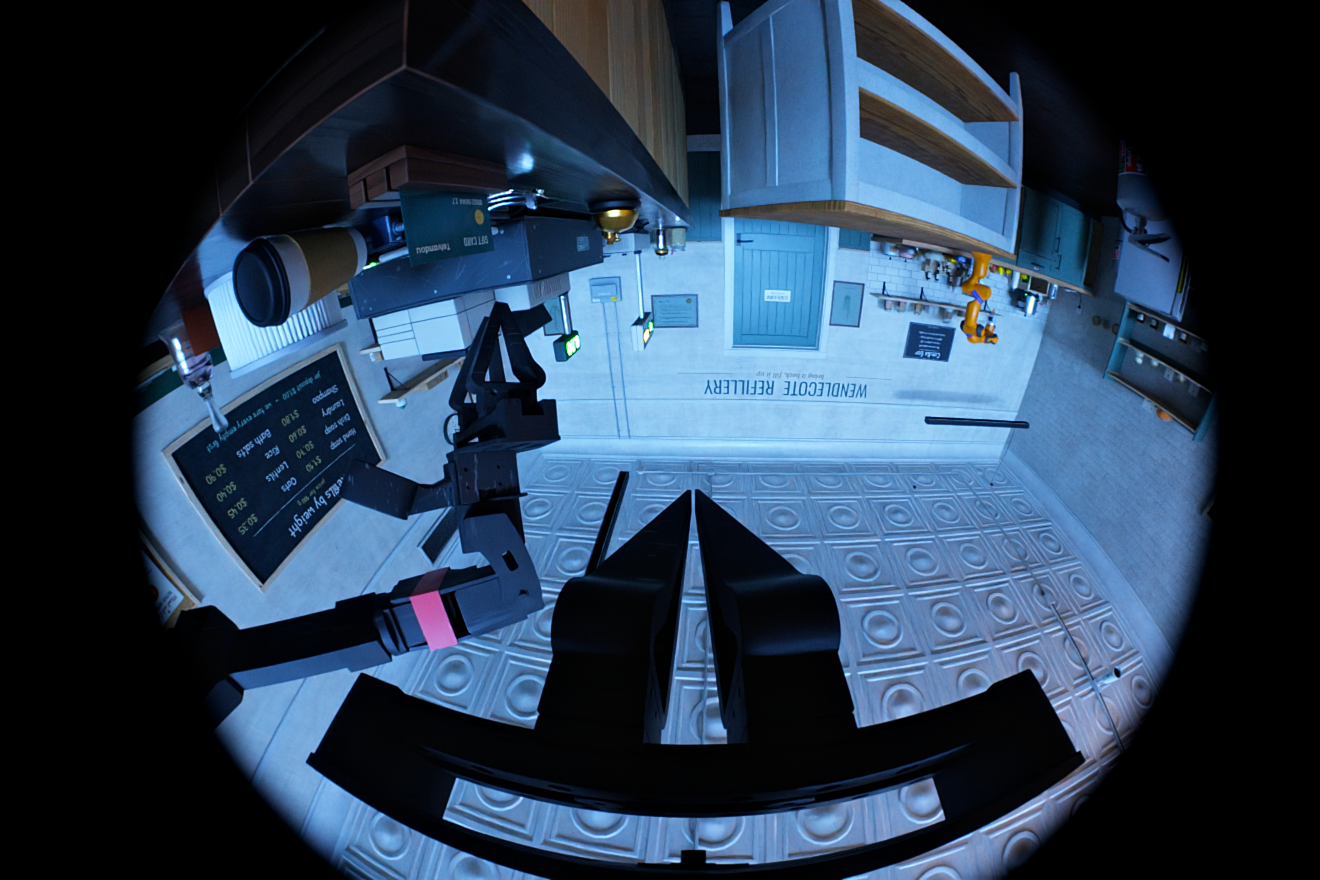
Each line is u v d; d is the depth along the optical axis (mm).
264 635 124
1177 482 1139
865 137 845
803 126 684
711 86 1450
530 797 54
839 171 648
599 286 3145
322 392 1443
